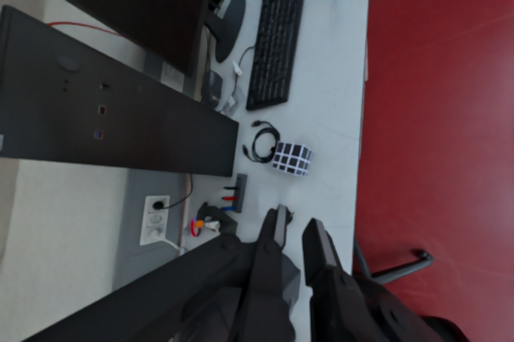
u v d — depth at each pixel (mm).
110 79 219
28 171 375
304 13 324
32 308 389
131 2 341
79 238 447
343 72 256
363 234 912
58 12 399
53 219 409
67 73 189
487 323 603
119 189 514
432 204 734
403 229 795
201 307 50
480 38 684
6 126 161
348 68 251
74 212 437
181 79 597
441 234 706
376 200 885
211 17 523
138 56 538
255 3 453
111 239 504
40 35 172
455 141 704
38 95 174
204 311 158
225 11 566
